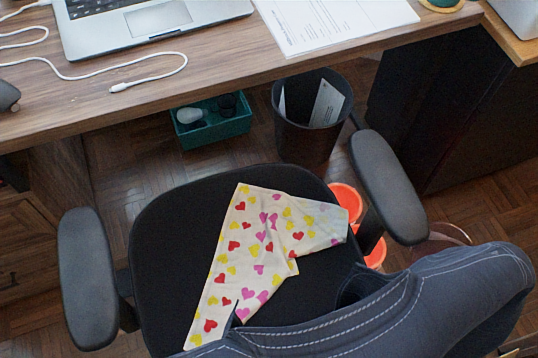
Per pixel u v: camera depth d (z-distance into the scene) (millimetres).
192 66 796
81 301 699
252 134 1635
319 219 998
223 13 845
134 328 930
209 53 813
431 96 1232
